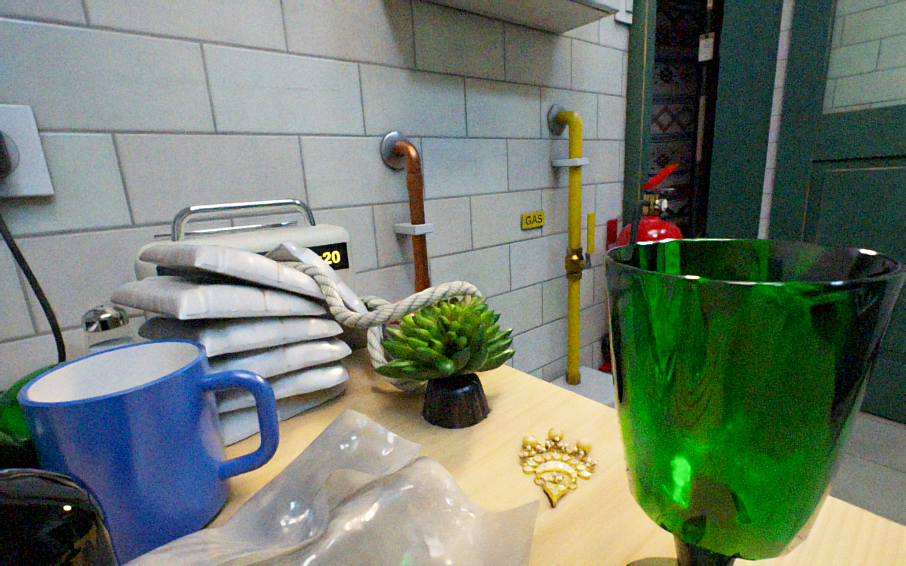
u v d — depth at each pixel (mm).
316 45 564
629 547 205
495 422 317
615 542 208
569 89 895
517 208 848
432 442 298
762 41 1644
